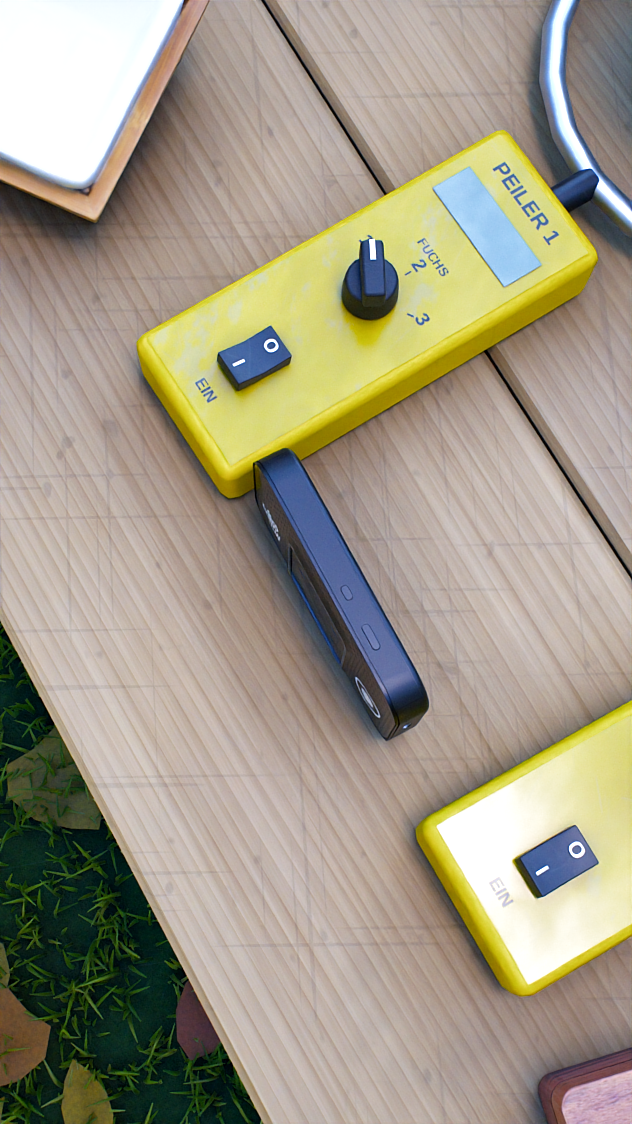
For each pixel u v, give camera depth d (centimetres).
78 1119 113.1
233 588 48.4
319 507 42.9
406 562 48.7
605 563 48.8
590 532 49.0
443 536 48.9
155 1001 117.3
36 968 115.0
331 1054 44.6
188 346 47.4
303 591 46.6
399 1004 45.0
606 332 50.9
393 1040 44.7
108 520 49.0
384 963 45.3
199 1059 116.2
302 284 48.0
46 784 119.7
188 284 51.3
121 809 46.5
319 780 46.8
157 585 48.4
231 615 48.2
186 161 52.5
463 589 48.5
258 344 46.9
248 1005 45.0
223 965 45.3
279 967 45.3
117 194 52.1
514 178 49.1
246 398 46.9
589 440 49.9
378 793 46.7
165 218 51.9
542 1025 44.9
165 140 52.7
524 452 49.8
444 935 45.6
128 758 46.9
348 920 45.6
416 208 48.8
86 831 120.8
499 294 48.0
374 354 47.4
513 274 48.1
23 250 51.5
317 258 48.3
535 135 52.9
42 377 50.3
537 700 47.5
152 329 47.7
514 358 50.6
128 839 46.2
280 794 46.6
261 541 48.8
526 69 53.6
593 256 48.6
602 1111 40.6
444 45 53.8
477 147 49.4
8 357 50.5
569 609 48.3
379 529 49.0
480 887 43.0
